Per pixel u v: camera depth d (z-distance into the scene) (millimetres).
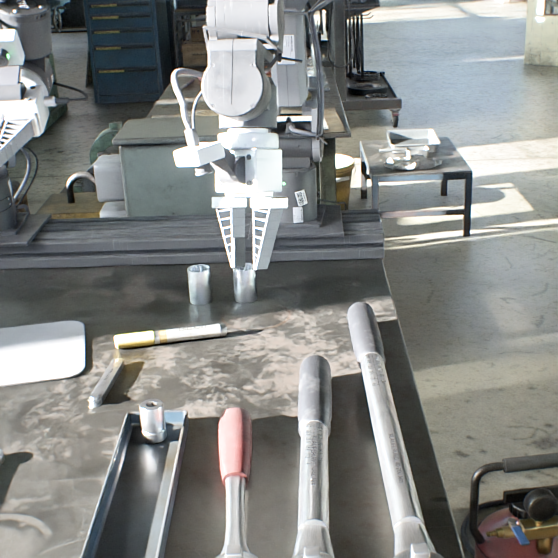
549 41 7981
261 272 1309
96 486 829
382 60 8764
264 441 889
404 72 8069
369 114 6468
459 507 2195
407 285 3503
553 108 6403
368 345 1004
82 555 712
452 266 3668
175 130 1572
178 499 806
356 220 1386
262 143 914
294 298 1216
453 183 4768
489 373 2817
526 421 2547
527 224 4111
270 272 1308
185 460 863
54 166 5449
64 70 9002
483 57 8681
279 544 742
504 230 4048
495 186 4686
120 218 1443
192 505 797
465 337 3059
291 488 814
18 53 938
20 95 945
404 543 705
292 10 1214
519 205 4375
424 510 776
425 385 2763
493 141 5580
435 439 2480
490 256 3755
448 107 6582
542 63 8084
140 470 845
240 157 916
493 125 5985
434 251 3837
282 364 1039
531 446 2429
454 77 7729
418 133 4456
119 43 7105
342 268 1311
